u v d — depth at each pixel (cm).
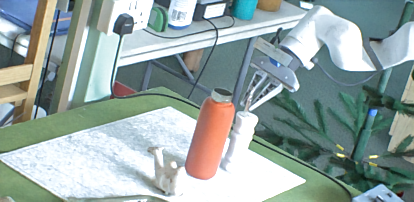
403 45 248.7
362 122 345.5
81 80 275.4
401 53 250.2
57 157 242.5
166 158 255.9
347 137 491.4
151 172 247.5
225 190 248.8
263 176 260.4
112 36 273.4
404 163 481.2
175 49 326.2
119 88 417.5
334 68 571.3
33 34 270.5
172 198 238.9
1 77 264.8
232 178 255.3
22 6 311.1
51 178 233.2
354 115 348.5
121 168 245.5
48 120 259.0
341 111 518.4
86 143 252.3
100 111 271.0
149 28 328.2
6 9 305.7
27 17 304.3
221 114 243.2
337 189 265.3
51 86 459.3
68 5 277.1
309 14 255.3
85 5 268.2
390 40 256.8
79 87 276.2
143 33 323.0
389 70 318.0
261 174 261.1
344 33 248.8
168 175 237.5
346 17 660.8
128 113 274.2
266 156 272.0
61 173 236.3
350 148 481.0
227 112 243.7
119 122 267.1
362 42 253.6
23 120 278.5
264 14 369.7
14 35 297.1
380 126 344.5
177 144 264.3
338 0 690.1
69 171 238.0
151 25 327.7
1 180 227.7
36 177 231.9
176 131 270.9
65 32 305.1
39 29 269.1
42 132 252.5
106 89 281.3
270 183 258.0
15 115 279.0
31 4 314.5
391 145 488.0
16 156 238.0
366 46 253.1
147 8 273.3
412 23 249.1
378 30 653.4
